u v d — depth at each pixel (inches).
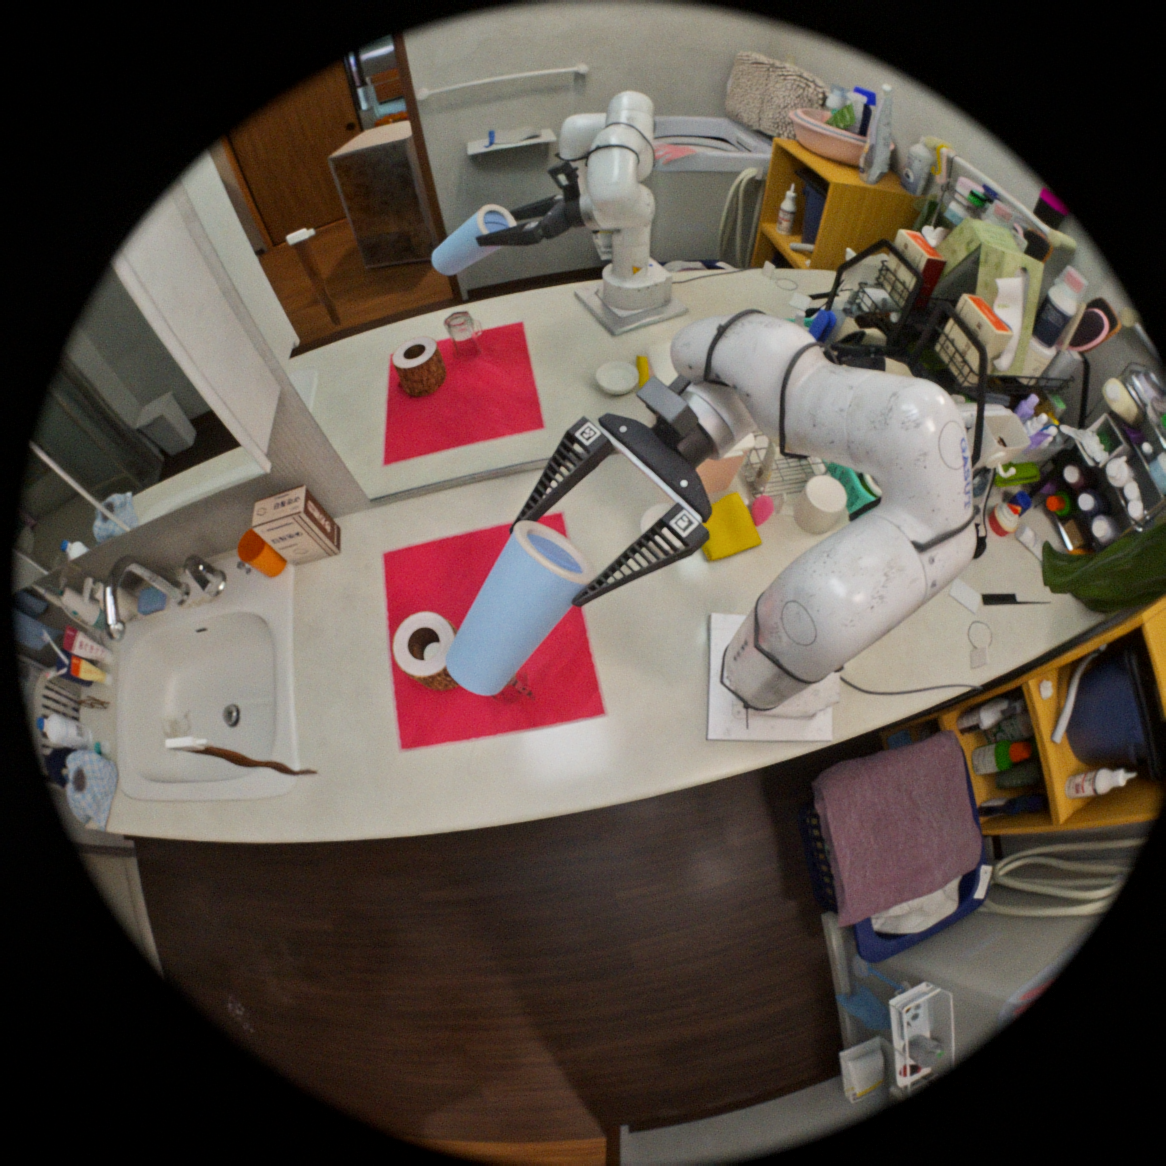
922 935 33.61
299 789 28.05
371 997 45.24
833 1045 41.59
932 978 27.76
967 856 35.05
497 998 46.35
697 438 18.79
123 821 25.66
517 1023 44.96
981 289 23.05
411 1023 44.10
